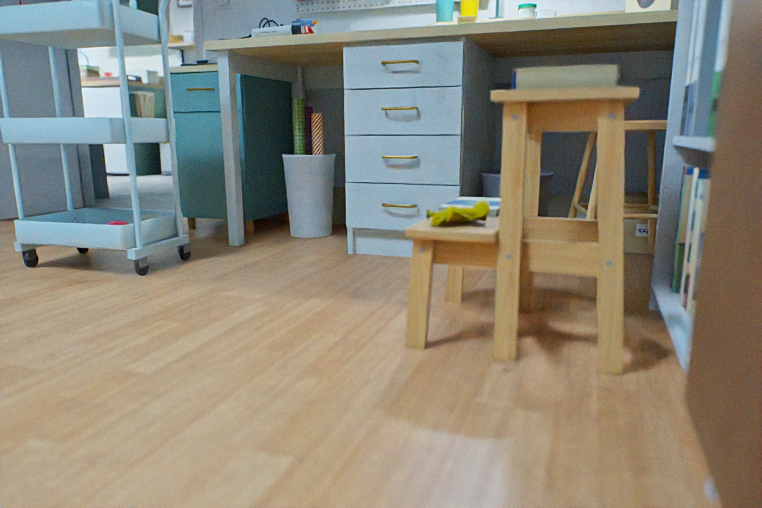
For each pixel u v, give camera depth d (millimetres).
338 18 2530
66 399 939
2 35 1650
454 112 1791
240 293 1551
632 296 1511
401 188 1903
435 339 1204
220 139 2362
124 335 1233
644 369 1049
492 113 2310
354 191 1964
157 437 821
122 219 2015
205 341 1197
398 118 1858
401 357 1109
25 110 2899
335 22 2539
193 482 716
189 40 5440
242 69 2154
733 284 465
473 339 1203
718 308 509
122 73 1602
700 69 1083
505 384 989
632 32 1696
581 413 887
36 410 902
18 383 999
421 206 1892
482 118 2110
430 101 1810
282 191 2645
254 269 1820
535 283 1642
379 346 1166
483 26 1691
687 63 1261
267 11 2640
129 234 1687
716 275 526
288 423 859
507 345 1082
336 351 1140
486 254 1081
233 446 797
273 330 1261
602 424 853
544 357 1106
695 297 615
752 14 469
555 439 812
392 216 1934
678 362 1080
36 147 2971
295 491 697
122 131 1635
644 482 713
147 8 5584
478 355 1117
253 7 2660
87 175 3339
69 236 1722
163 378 1018
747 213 440
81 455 776
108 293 1555
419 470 739
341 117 2621
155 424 858
